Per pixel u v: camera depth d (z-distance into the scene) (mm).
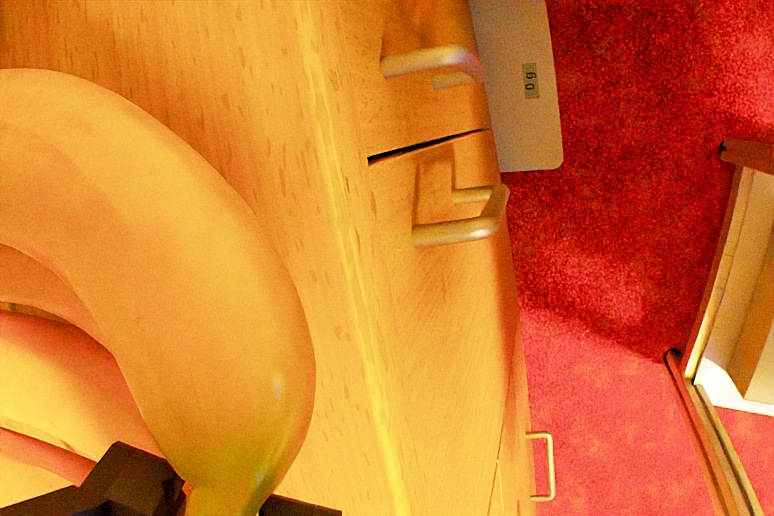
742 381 728
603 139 906
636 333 974
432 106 360
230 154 140
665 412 995
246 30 130
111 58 141
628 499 1059
